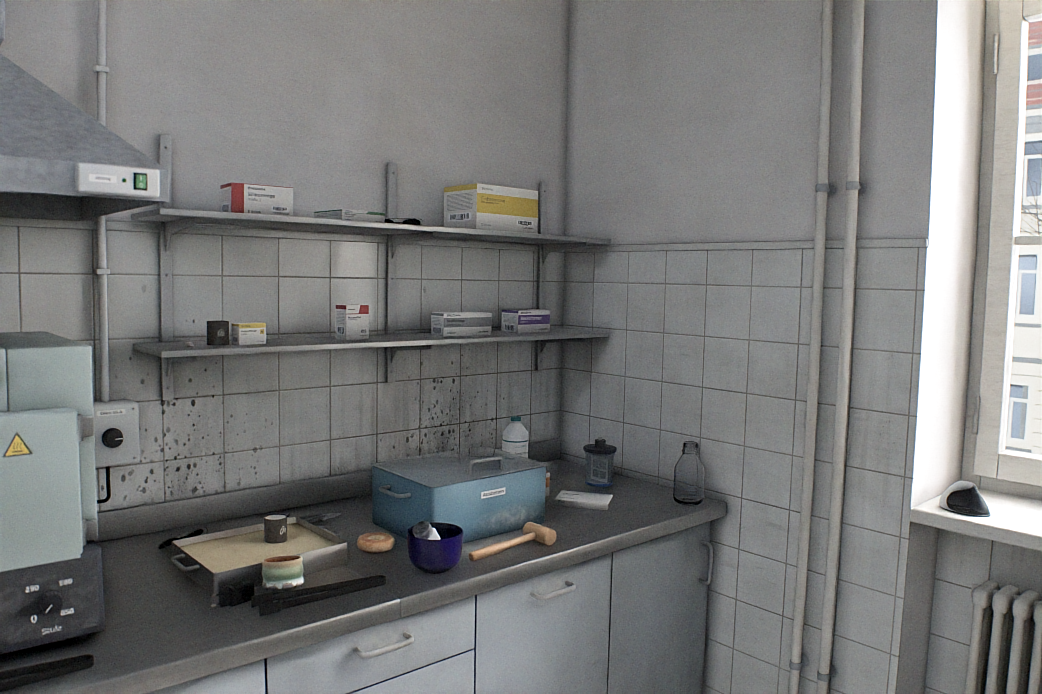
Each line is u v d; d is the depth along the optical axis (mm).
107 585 1535
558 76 2649
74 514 1254
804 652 2078
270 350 1796
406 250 2296
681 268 2344
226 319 1961
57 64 1673
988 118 1978
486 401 2537
